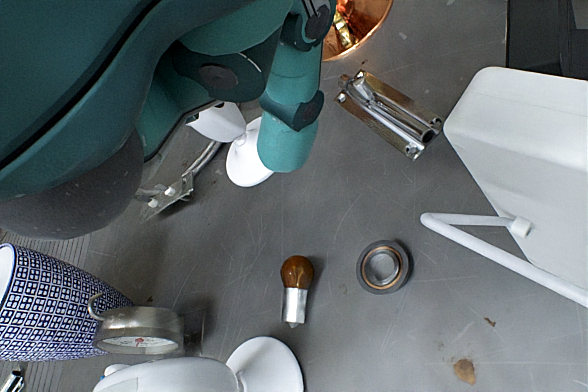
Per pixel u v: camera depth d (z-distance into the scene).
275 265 0.321
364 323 0.260
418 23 0.333
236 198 0.379
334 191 0.316
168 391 0.194
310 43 0.125
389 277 0.255
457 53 0.300
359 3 0.379
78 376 0.413
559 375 0.194
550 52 0.156
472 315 0.226
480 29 0.296
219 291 0.345
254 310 0.315
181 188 0.398
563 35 0.172
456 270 0.240
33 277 0.315
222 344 0.321
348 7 0.376
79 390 0.403
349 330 0.264
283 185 0.350
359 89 0.301
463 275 0.237
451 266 0.243
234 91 0.078
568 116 0.098
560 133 0.098
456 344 0.225
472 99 0.115
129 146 0.052
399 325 0.247
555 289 0.093
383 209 0.284
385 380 0.239
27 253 0.327
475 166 0.131
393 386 0.235
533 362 0.202
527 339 0.207
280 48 0.125
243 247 0.349
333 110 0.351
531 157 0.103
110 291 0.376
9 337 0.302
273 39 0.075
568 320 0.200
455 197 0.258
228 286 0.341
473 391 0.212
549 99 0.102
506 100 0.109
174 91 0.081
